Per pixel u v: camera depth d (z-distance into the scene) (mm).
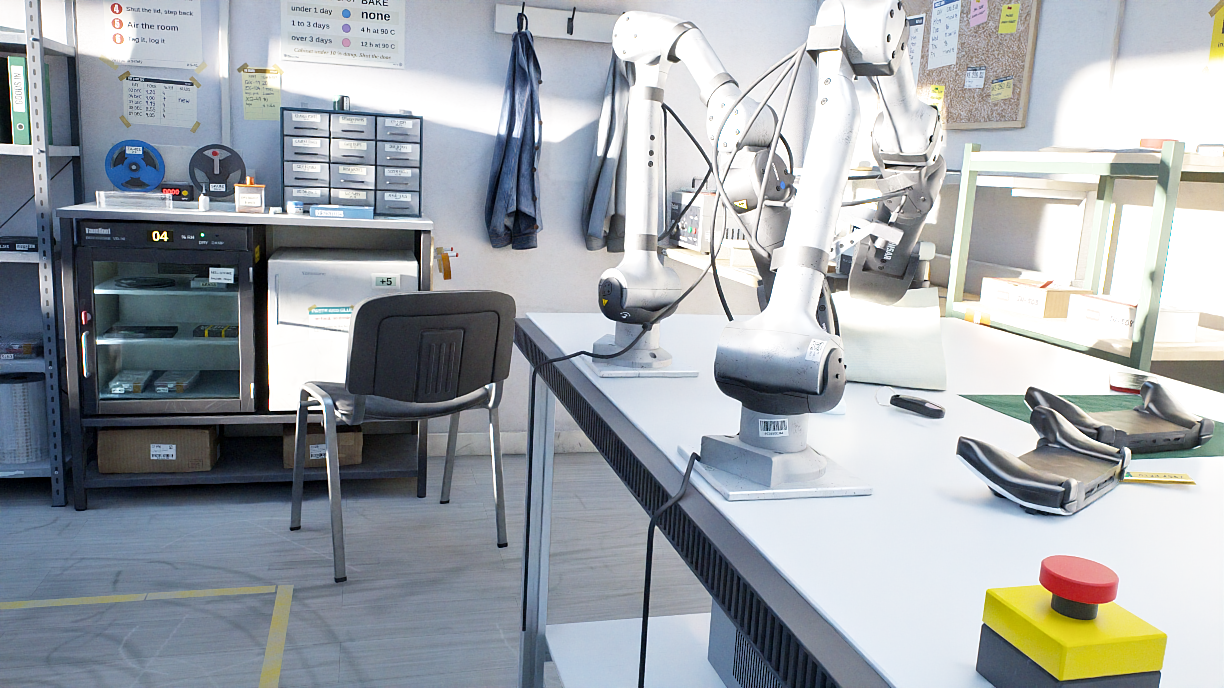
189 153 3140
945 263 2819
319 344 3074
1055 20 2476
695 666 1803
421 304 2483
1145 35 2191
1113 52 2267
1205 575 733
